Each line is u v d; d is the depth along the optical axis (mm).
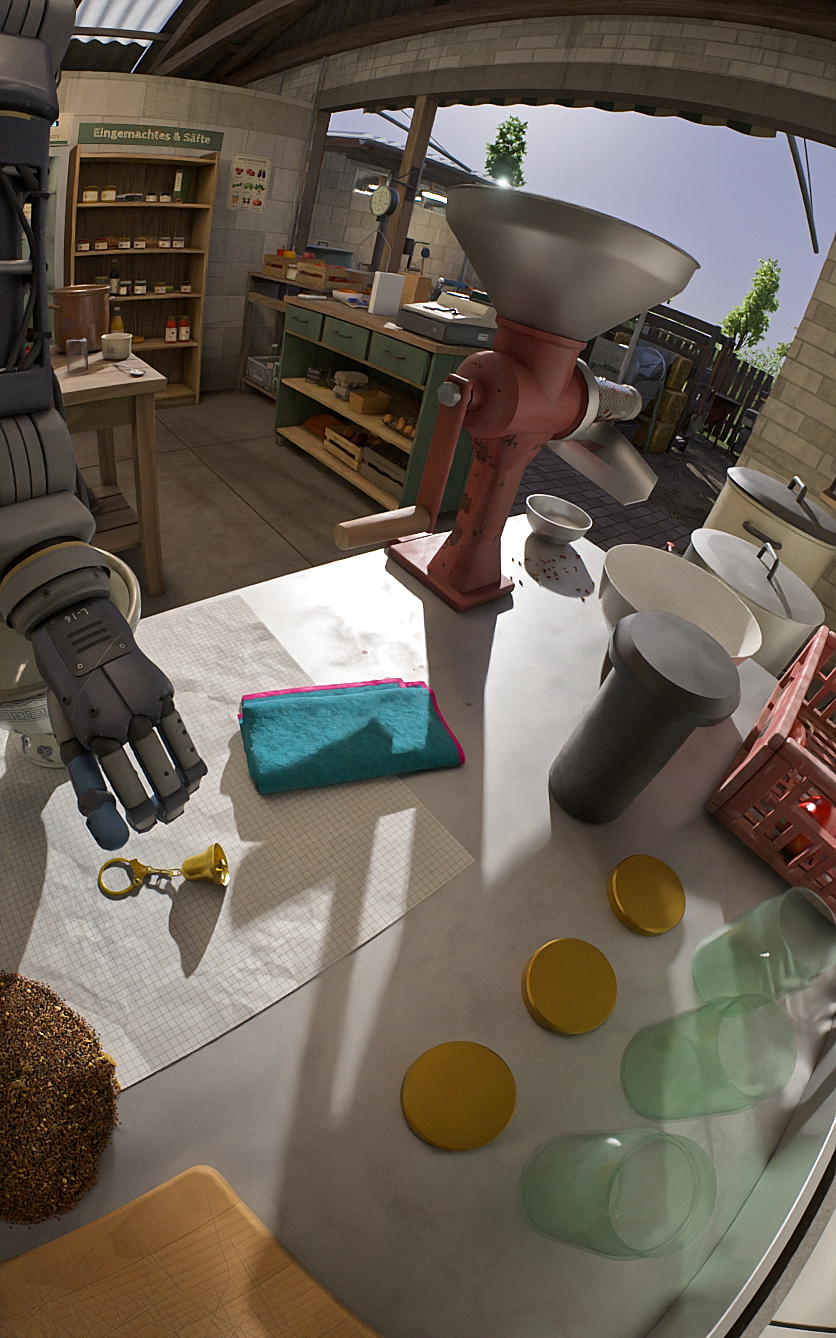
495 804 412
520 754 457
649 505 3656
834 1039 271
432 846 373
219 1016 256
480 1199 199
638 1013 298
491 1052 261
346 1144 216
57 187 1683
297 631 516
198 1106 214
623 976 318
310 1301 133
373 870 350
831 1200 156
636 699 335
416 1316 141
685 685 305
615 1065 269
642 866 378
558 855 387
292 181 2864
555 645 586
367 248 6346
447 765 426
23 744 342
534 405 445
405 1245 175
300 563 2145
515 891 358
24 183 186
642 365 4310
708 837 423
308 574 590
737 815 409
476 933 329
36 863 290
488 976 307
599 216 285
